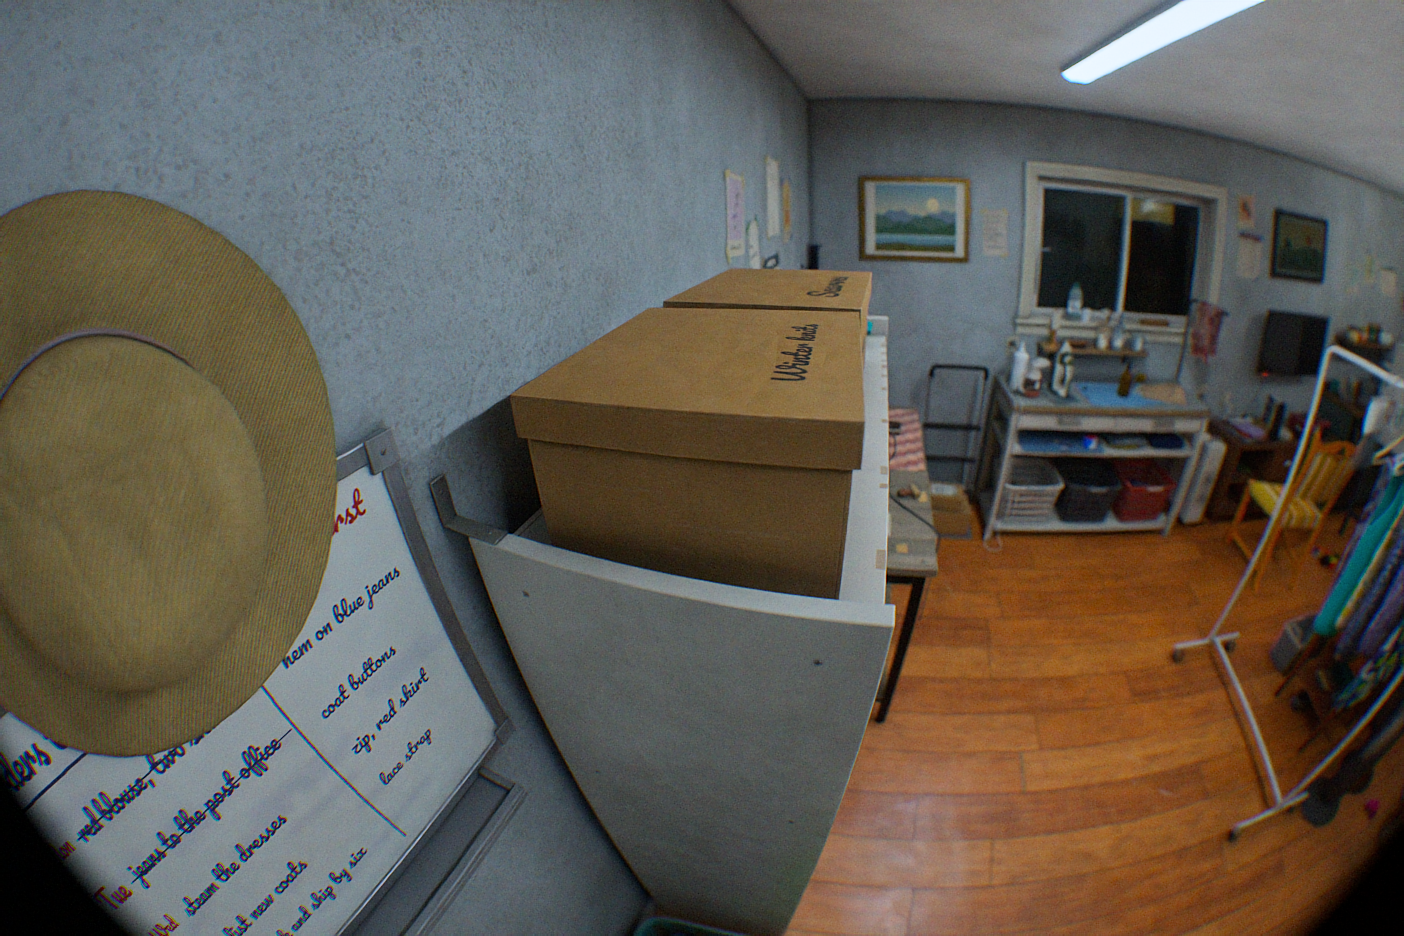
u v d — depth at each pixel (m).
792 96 2.189
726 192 1.255
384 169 0.342
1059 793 1.050
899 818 1.144
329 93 0.276
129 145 0.137
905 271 2.778
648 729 0.428
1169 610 1.696
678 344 0.507
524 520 0.546
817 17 1.304
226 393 0.208
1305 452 1.770
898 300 2.836
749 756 0.399
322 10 0.248
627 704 0.421
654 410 0.359
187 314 0.185
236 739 0.165
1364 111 0.625
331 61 0.270
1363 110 0.625
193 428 0.135
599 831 0.656
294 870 0.144
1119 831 0.787
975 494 2.969
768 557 0.380
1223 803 0.632
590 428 0.378
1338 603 0.562
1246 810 0.528
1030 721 1.405
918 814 1.144
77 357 0.087
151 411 0.115
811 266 2.804
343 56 0.279
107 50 0.100
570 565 0.380
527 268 0.542
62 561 0.059
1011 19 1.125
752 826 0.461
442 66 0.380
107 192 0.128
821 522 0.360
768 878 0.535
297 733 0.217
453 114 0.406
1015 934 0.577
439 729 0.364
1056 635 1.801
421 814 0.305
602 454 0.389
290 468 0.251
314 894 0.145
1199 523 2.226
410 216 0.376
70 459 0.073
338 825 0.212
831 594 0.378
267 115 0.231
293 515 0.247
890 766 1.365
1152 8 0.782
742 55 1.343
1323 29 0.422
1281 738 0.699
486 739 0.427
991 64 1.633
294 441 0.257
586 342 0.673
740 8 1.237
